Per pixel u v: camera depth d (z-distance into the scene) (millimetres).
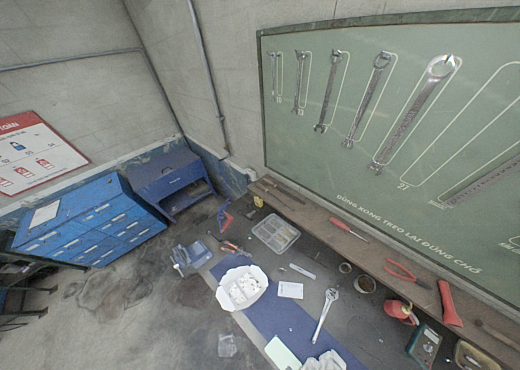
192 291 1390
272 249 870
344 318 613
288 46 392
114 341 1082
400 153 366
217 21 503
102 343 1068
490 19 162
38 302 1277
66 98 986
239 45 513
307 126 533
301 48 373
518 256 282
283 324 616
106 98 1154
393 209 475
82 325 1156
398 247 563
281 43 399
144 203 1684
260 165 978
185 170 1623
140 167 1610
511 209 256
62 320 1176
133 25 996
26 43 727
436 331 535
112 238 1414
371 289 663
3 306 1088
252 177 1081
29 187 1079
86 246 1261
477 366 436
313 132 531
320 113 465
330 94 376
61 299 1307
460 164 285
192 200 2026
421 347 486
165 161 1660
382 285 696
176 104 1401
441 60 221
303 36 350
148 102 1393
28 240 934
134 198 1463
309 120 511
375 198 504
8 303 1108
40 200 1181
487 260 336
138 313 1243
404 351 504
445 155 297
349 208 627
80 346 1045
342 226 661
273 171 881
